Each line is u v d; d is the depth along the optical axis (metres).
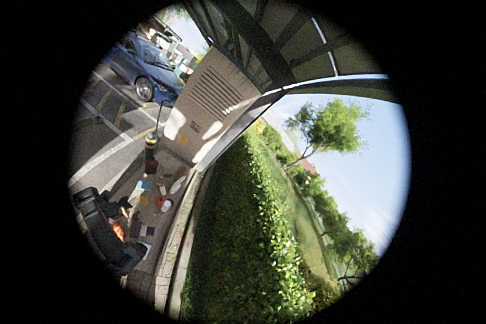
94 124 0.648
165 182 0.652
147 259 0.274
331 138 7.358
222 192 1.894
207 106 0.724
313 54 0.429
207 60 0.492
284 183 7.694
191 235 1.037
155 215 0.456
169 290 0.450
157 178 0.617
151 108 1.847
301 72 0.825
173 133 0.870
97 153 0.626
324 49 0.323
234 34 0.592
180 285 0.523
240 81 0.605
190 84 0.597
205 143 0.964
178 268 0.654
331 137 7.140
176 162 0.844
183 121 0.797
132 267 0.104
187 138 0.917
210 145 0.987
